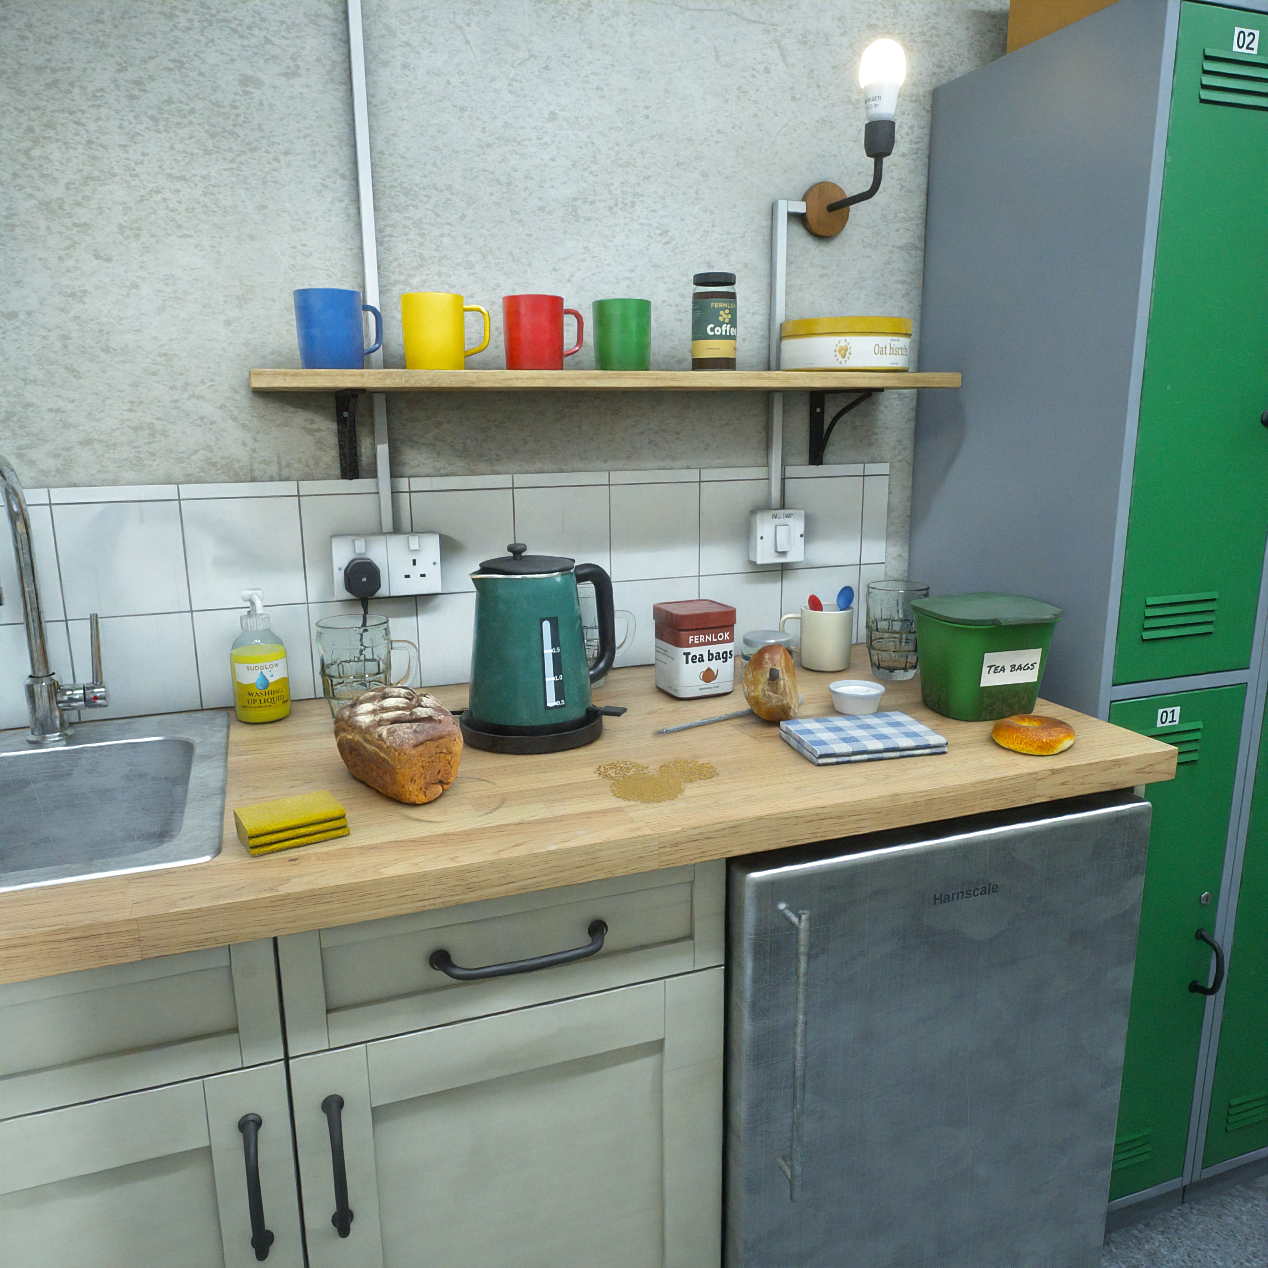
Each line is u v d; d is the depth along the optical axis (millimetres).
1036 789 1142
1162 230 1251
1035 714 1344
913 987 1138
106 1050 885
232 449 1346
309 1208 977
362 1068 966
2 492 1175
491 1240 1067
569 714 1225
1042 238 1401
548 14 1371
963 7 1582
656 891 1049
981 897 1146
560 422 1494
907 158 1602
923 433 1686
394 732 1025
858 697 1332
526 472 1492
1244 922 1582
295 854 937
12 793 1225
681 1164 1125
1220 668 1446
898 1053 1151
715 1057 1111
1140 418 1301
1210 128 1244
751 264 1547
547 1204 1083
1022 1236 1293
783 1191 1133
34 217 1216
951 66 1596
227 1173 940
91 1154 892
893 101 1392
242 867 911
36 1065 867
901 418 1697
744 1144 1104
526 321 1298
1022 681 1308
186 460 1329
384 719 1044
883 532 1722
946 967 1150
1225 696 1462
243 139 1276
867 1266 1205
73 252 1237
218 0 1236
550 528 1514
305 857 931
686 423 1564
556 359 1325
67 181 1220
